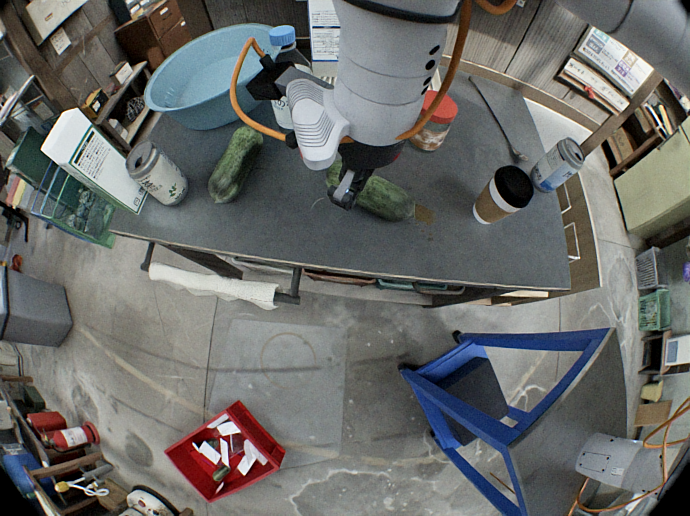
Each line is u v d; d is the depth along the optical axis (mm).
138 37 1037
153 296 1107
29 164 622
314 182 398
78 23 528
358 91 150
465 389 721
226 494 656
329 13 324
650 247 1194
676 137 528
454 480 816
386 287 967
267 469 752
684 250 694
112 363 953
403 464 870
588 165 1498
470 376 736
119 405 868
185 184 373
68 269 1115
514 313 1113
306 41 517
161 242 365
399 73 125
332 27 352
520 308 1121
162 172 308
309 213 380
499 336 715
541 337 505
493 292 563
